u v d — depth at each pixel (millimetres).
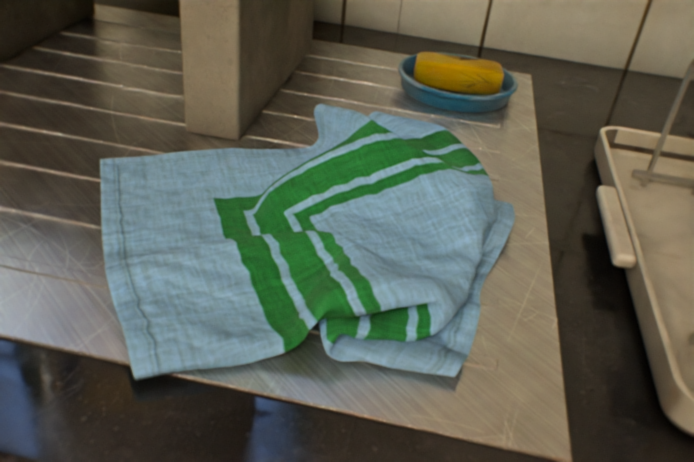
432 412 271
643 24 645
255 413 264
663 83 649
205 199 382
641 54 661
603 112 570
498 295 339
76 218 357
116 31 611
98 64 541
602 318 335
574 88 612
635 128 547
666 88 638
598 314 338
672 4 630
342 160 376
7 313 294
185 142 444
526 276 356
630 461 262
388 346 290
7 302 299
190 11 407
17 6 529
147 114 471
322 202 367
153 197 380
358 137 382
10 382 264
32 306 299
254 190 399
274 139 458
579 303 344
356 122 404
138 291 300
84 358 279
